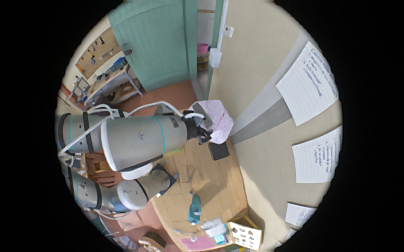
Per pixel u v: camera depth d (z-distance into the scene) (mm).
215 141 453
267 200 274
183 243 316
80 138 68
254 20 110
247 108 393
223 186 551
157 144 159
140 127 138
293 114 154
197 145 652
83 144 82
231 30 233
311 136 99
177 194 529
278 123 228
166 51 1113
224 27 250
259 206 335
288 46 80
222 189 543
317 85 50
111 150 87
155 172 510
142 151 134
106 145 82
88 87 924
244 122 449
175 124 202
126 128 117
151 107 1716
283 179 200
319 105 60
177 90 1854
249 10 83
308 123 108
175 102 1753
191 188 546
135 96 1826
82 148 80
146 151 141
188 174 577
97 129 126
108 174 1176
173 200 507
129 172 148
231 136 661
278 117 223
